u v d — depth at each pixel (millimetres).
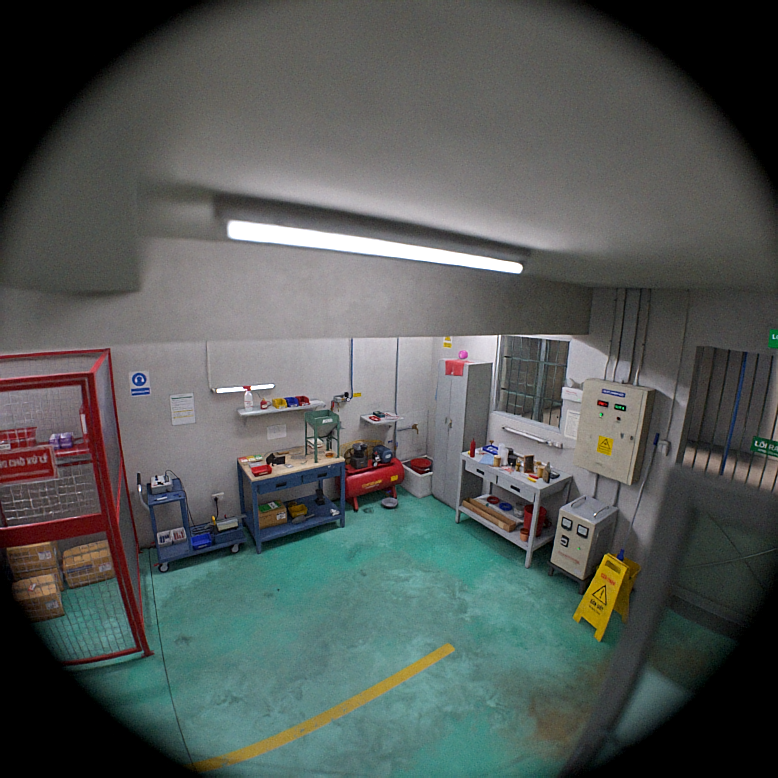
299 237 1011
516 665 2405
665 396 2838
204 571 3239
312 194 868
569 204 853
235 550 3522
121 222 235
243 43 324
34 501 2851
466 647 2569
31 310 1182
